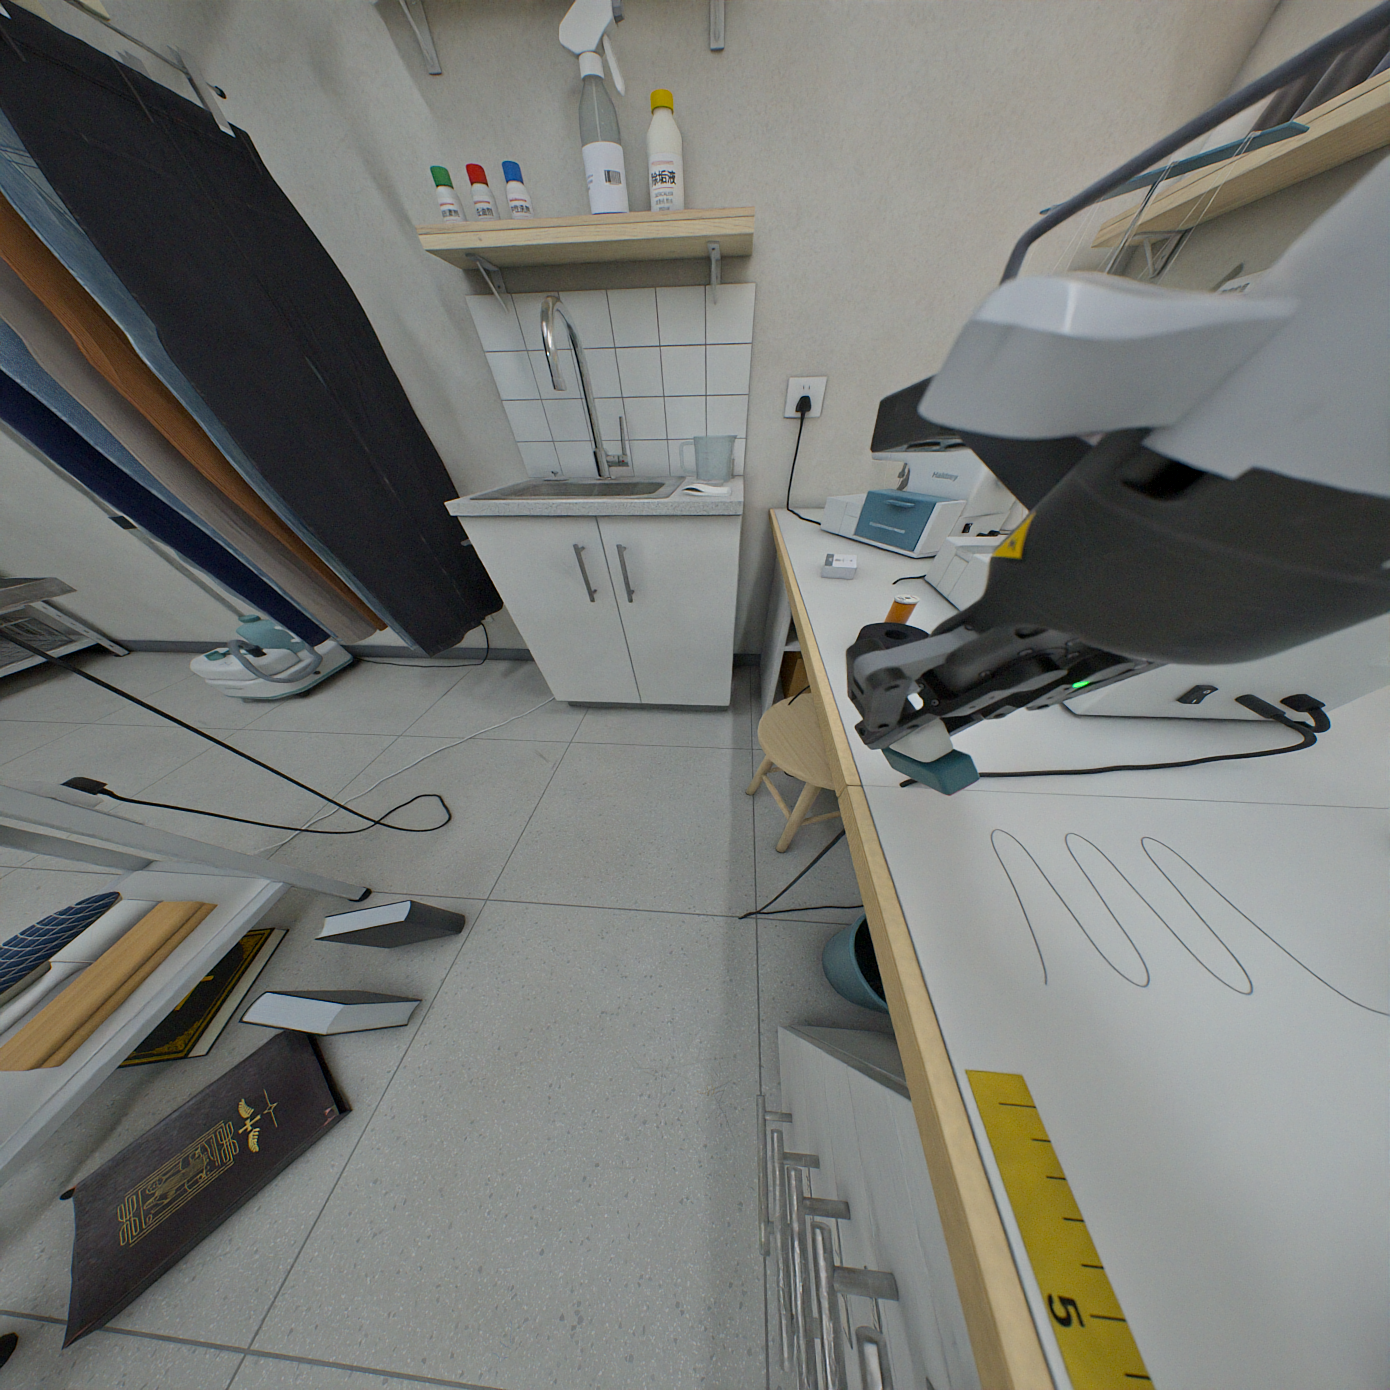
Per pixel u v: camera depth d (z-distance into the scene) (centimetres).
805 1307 25.0
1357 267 5.1
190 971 59.0
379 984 73.6
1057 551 9.1
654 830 100.1
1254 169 46.1
